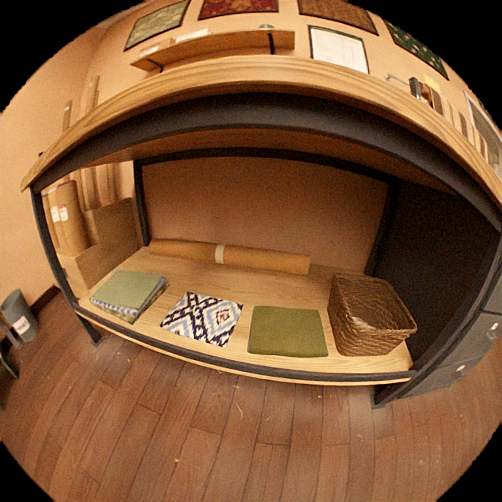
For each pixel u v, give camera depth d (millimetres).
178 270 908
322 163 693
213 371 726
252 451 441
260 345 538
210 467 376
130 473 276
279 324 614
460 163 90
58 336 698
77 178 703
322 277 906
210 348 540
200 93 145
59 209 572
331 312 633
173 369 712
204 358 476
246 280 858
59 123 494
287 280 871
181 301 701
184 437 465
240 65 97
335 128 154
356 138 153
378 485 200
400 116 88
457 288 298
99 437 355
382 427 434
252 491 300
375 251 850
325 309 704
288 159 721
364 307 696
